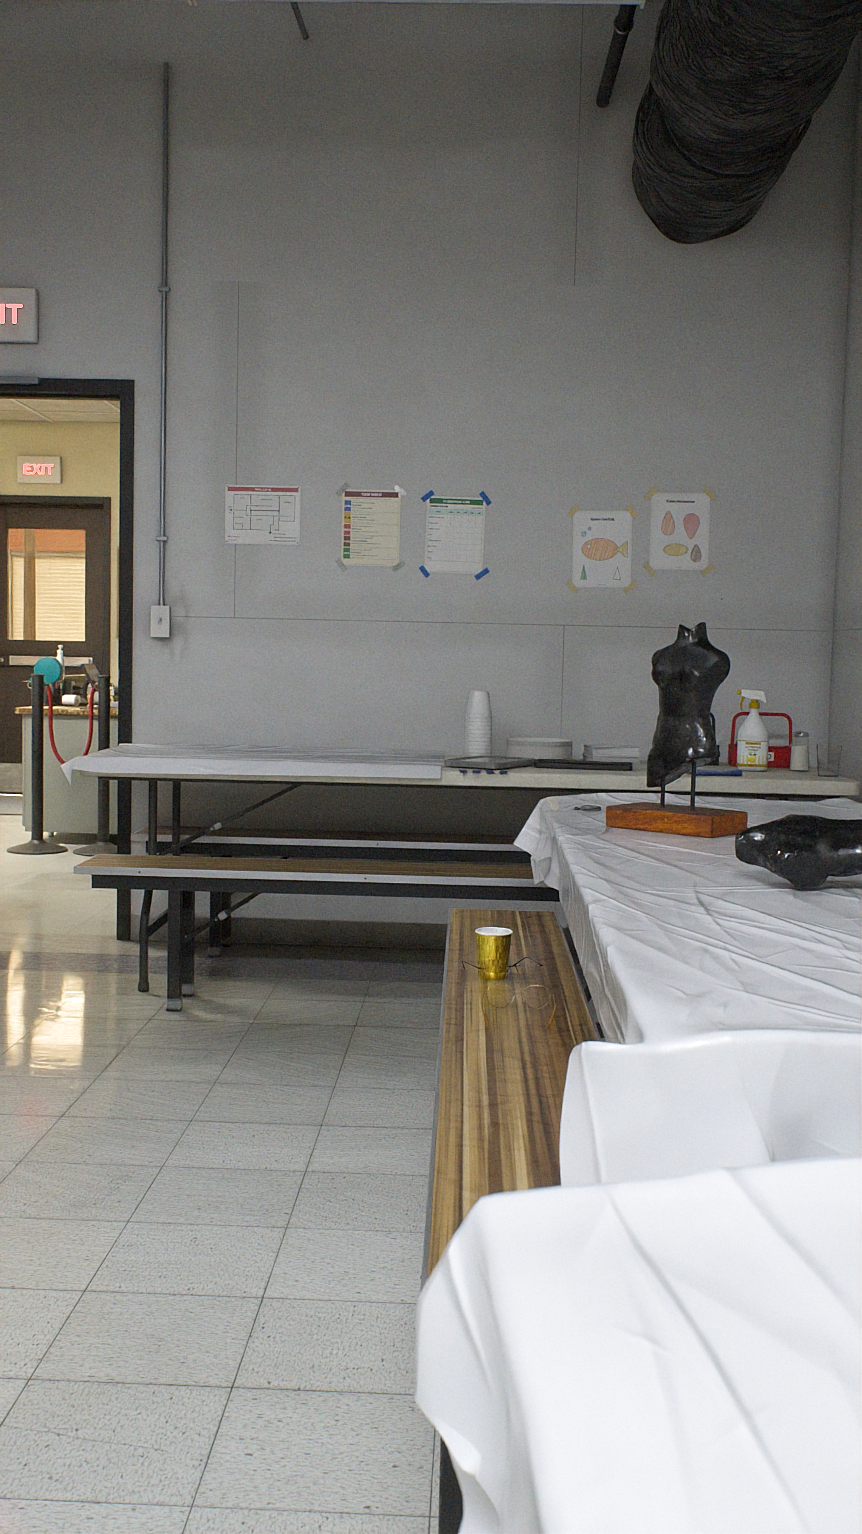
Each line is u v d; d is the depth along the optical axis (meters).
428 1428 2.062
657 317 5.254
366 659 5.387
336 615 5.379
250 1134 3.304
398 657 5.382
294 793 5.436
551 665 5.365
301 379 5.316
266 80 5.238
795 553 5.301
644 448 5.291
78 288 5.319
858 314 5.065
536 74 5.203
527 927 3.544
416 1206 2.894
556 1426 0.648
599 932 1.808
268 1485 1.911
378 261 5.273
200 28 5.232
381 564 5.357
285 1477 1.931
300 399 5.322
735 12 3.440
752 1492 0.596
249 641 5.398
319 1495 1.891
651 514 5.308
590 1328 0.742
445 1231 1.653
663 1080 1.328
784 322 5.239
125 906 5.480
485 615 5.359
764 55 3.584
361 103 5.232
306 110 5.241
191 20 5.231
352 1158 3.162
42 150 5.286
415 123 5.231
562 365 5.279
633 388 5.276
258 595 5.383
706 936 1.853
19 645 10.664
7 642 10.666
